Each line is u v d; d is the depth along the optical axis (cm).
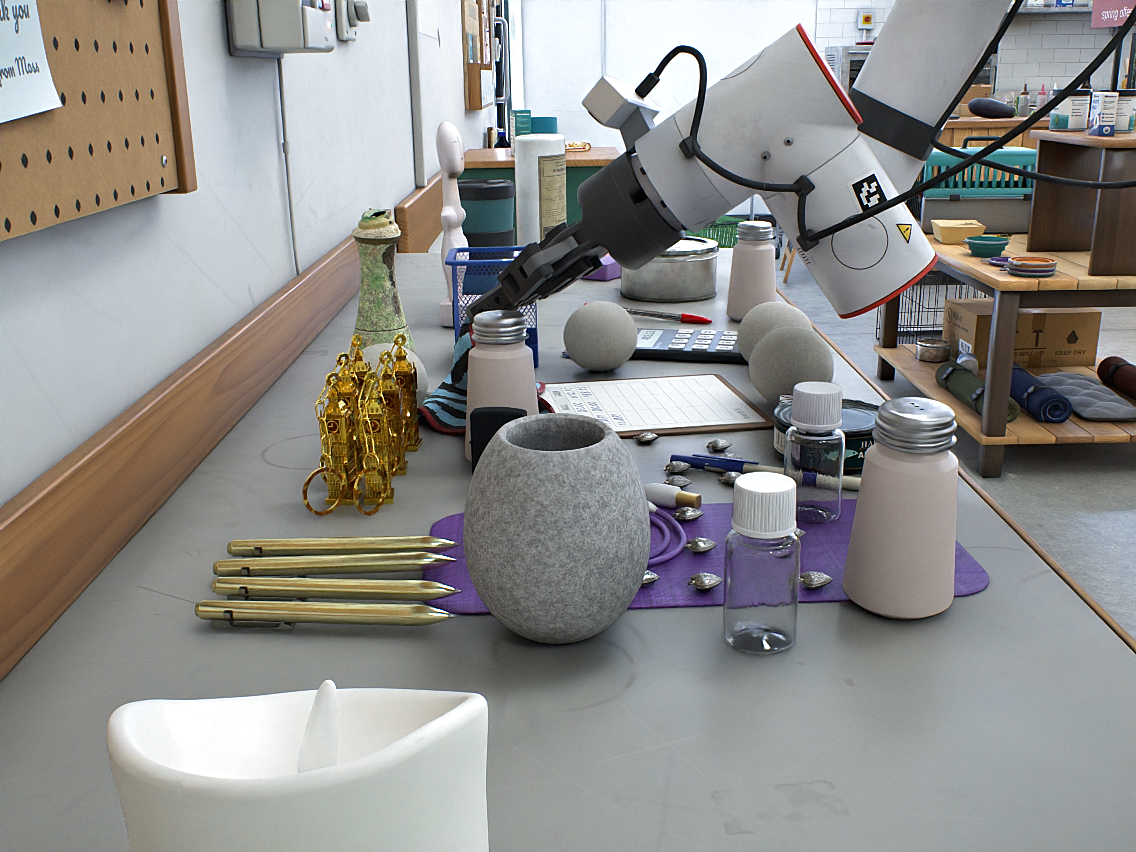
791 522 53.4
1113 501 316.6
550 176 138.1
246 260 101.8
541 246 83.2
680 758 46.6
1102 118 317.7
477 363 79.0
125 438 68.9
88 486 63.4
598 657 54.8
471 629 57.8
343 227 147.4
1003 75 846.3
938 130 82.8
